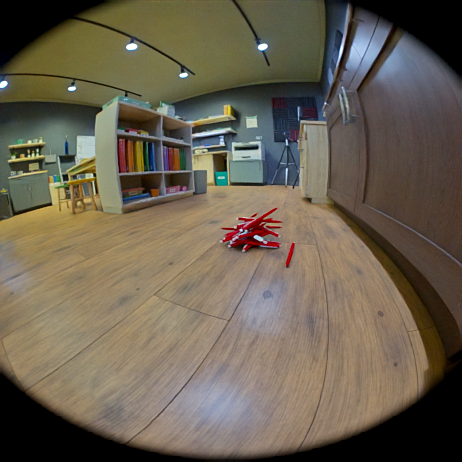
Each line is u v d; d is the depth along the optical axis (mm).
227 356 137
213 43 1071
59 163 2082
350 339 129
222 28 707
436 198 122
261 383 92
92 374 69
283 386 83
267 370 111
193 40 956
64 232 580
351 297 213
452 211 87
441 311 72
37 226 688
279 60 1471
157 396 66
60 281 241
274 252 414
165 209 1009
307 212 839
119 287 264
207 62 1620
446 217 100
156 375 98
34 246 395
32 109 1005
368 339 117
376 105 228
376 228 329
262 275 316
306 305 218
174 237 536
